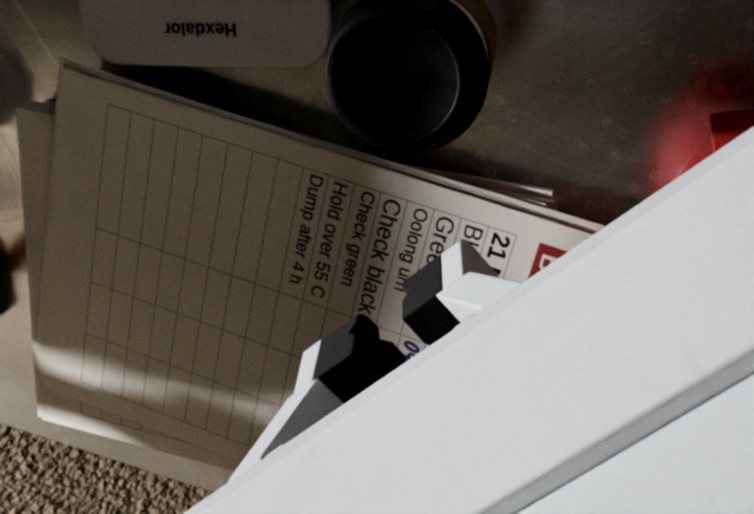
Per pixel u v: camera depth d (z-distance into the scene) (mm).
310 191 459
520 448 92
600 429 85
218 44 453
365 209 454
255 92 476
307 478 117
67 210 508
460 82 332
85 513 726
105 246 509
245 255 484
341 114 348
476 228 440
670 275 96
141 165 483
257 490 125
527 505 88
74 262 519
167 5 453
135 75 493
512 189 440
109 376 542
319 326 486
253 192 469
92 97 477
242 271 488
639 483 80
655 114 421
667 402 83
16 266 565
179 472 586
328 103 466
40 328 548
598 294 103
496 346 110
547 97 433
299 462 122
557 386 95
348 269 469
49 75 509
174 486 768
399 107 344
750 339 81
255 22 443
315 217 463
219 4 445
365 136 350
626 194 438
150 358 528
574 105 430
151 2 455
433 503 95
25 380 597
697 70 409
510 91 437
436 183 440
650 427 84
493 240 440
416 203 444
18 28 504
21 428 614
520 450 91
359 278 469
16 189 544
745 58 401
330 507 108
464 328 120
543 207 430
